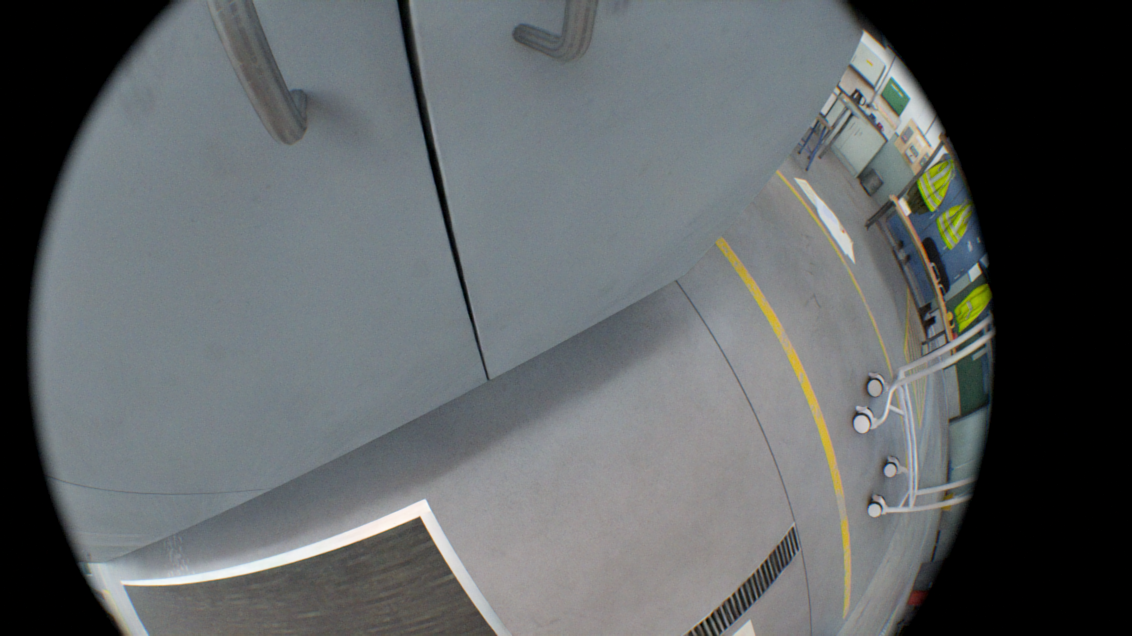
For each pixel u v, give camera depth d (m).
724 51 0.094
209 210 0.068
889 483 0.534
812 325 0.789
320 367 0.222
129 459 0.106
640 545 0.586
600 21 0.074
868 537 0.464
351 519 0.591
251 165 0.069
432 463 0.646
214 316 0.110
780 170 1.125
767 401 0.698
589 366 0.725
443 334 0.299
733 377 0.721
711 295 0.802
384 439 0.658
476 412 0.685
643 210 0.266
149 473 0.146
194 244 0.073
